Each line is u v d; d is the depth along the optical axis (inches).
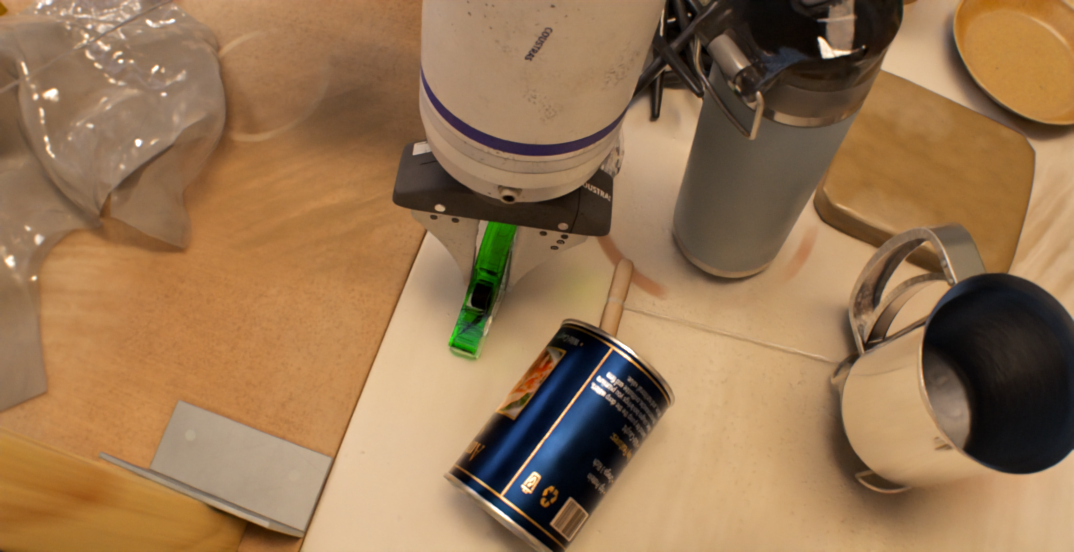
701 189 19.19
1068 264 22.62
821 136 15.54
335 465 21.07
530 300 22.60
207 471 20.88
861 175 22.68
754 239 19.87
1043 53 25.11
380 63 25.60
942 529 20.02
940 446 15.49
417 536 20.36
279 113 25.02
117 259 23.35
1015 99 24.42
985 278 15.85
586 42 11.80
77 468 12.68
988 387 18.82
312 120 24.76
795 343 21.97
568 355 18.76
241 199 23.96
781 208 18.39
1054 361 16.22
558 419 18.00
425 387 21.77
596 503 18.47
